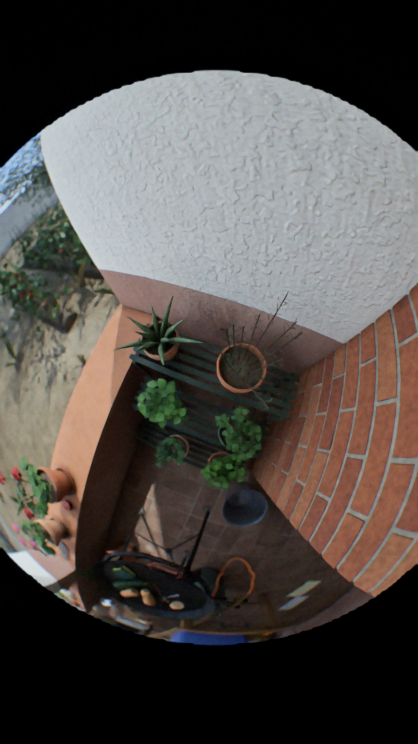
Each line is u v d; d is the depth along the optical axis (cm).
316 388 64.5
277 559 80.6
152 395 65.2
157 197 29.7
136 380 91.8
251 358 59.3
